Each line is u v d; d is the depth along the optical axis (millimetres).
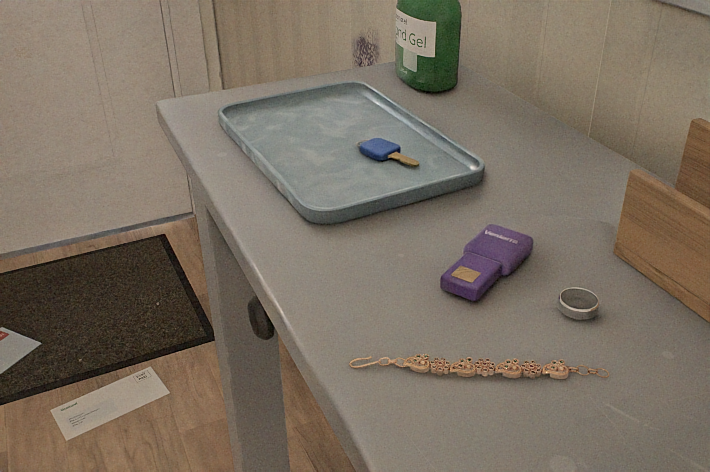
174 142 653
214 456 1371
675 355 395
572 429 352
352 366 389
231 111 670
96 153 1920
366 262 475
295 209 534
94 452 1385
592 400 368
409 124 644
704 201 452
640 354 396
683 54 549
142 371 1568
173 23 1827
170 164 2019
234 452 934
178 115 684
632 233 457
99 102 1861
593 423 355
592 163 588
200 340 1648
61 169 1899
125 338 1652
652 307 431
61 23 1738
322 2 1178
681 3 534
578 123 675
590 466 334
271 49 1488
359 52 1090
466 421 358
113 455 1378
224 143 631
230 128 627
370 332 415
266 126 647
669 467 333
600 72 634
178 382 1540
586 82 653
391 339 410
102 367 1578
